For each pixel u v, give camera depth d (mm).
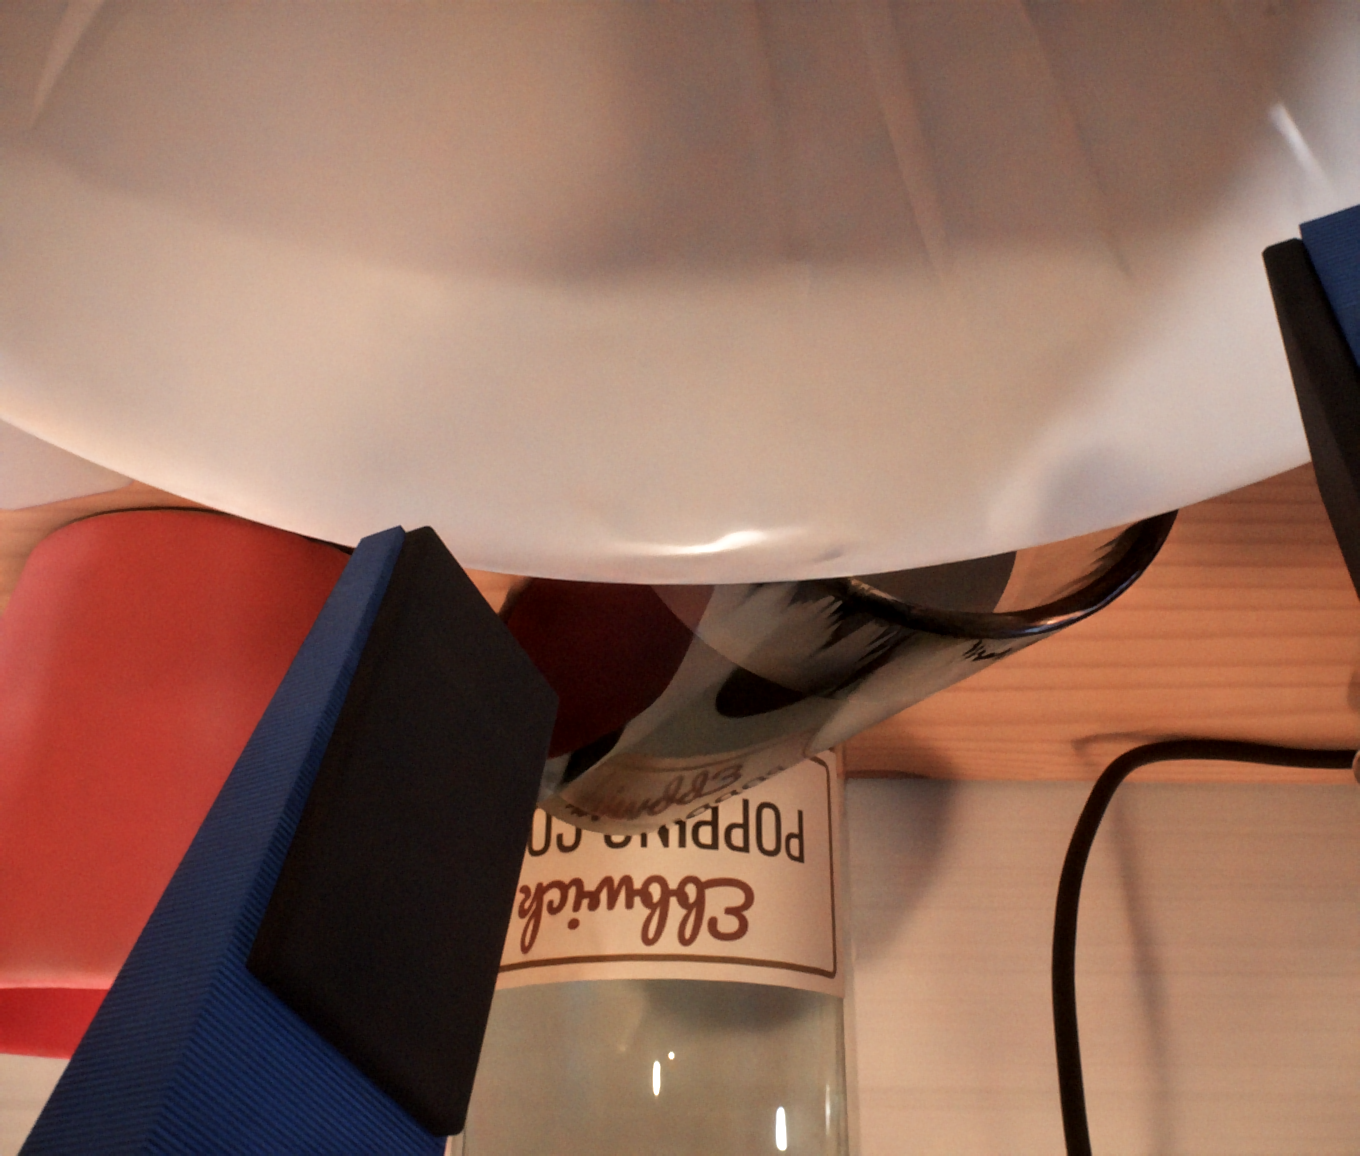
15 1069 413
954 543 117
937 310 118
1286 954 440
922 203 118
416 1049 75
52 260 99
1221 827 456
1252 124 100
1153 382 109
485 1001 82
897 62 117
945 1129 415
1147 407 110
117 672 263
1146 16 104
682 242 125
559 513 119
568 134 126
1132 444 110
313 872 71
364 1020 71
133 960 69
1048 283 113
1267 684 376
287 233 114
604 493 120
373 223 119
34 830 245
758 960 294
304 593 287
